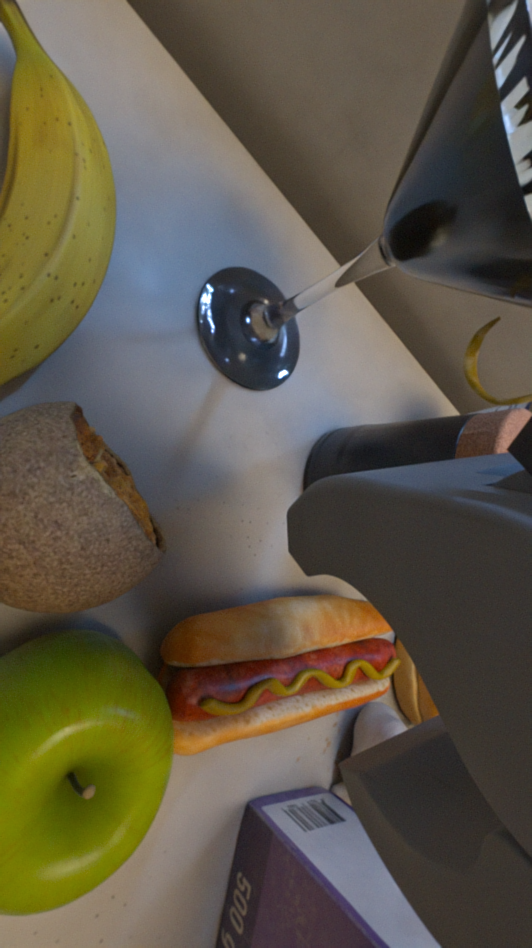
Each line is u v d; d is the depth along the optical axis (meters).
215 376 0.229
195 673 0.169
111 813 0.123
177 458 0.211
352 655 0.220
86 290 0.162
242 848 0.214
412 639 0.070
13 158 0.150
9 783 0.105
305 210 0.303
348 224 0.300
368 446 0.233
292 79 0.235
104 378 0.191
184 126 0.227
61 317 0.154
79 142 0.155
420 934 0.159
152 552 0.134
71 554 0.114
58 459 0.114
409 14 0.194
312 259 0.284
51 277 0.146
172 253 0.217
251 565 0.236
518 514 0.052
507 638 0.052
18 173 0.150
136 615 0.193
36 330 0.147
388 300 0.347
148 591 0.197
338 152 0.260
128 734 0.125
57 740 0.113
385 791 0.095
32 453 0.113
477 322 0.332
